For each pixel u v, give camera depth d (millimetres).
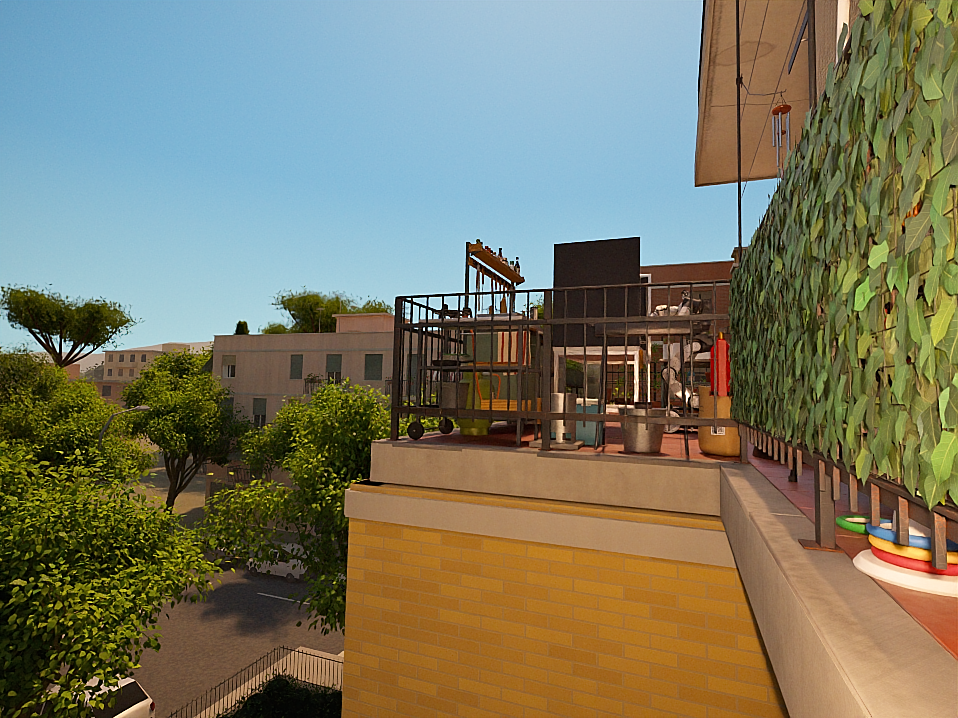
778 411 1431
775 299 1496
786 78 4284
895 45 631
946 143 495
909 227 579
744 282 2199
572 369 7794
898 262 614
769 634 1186
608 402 9626
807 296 1148
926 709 571
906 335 614
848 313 788
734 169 6023
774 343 1442
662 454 2939
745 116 4879
